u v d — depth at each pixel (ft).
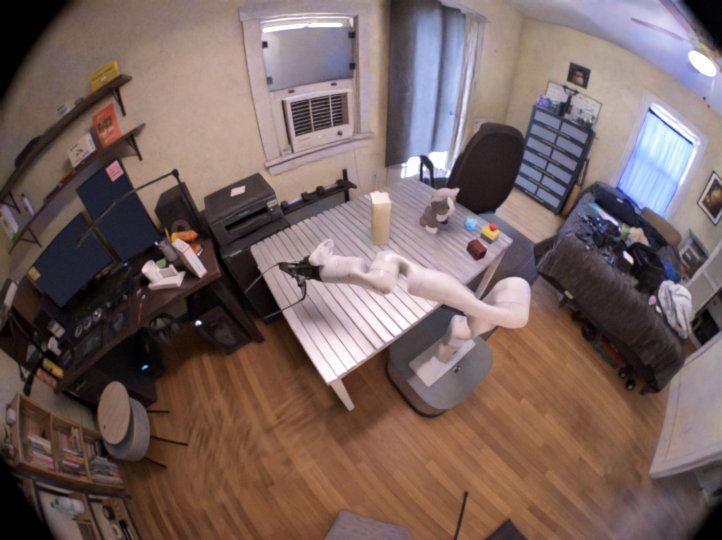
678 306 2.177
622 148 4.945
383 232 3.135
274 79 3.396
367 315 2.593
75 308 2.274
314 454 3.395
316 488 2.976
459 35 4.329
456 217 3.762
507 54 5.913
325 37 3.236
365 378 4.379
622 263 3.452
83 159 1.418
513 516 2.344
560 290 4.809
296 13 2.432
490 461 3.191
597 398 3.562
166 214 2.768
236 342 4.443
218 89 2.810
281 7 2.186
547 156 7.114
